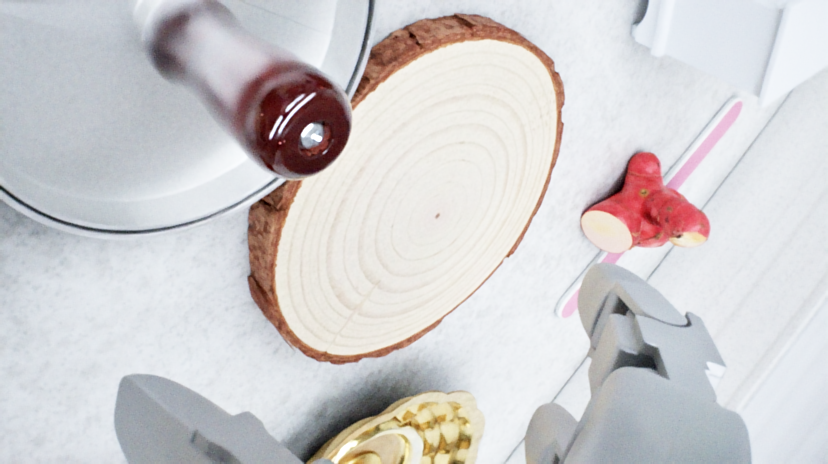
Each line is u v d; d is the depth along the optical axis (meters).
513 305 0.441
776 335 0.494
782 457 0.484
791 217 0.513
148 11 0.203
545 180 0.363
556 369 0.529
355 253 0.301
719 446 0.153
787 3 0.310
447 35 0.272
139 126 0.225
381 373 0.388
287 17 0.238
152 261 0.260
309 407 0.363
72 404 0.269
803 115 0.531
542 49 0.336
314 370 0.350
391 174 0.291
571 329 0.510
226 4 0.222
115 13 0.203
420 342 0.397
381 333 0.342
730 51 0.334
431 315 0.361
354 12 0.242
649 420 0.156
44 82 0.200
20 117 0.200
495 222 0.355
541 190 0.366
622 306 0.238
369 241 0.303
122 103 0.217
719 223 0.536
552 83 0.327
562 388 0.554
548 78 0.323
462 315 0.410
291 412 0.356
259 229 0.272
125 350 0.272
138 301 0.265
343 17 0.246
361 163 0.277
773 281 0.506
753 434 0.497
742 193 0.535
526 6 0.314
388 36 0.275
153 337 0.278
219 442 0.159
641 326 0.207
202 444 0.160
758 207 0.526
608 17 0.355
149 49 0.194
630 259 0.513
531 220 0.375
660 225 0.408
